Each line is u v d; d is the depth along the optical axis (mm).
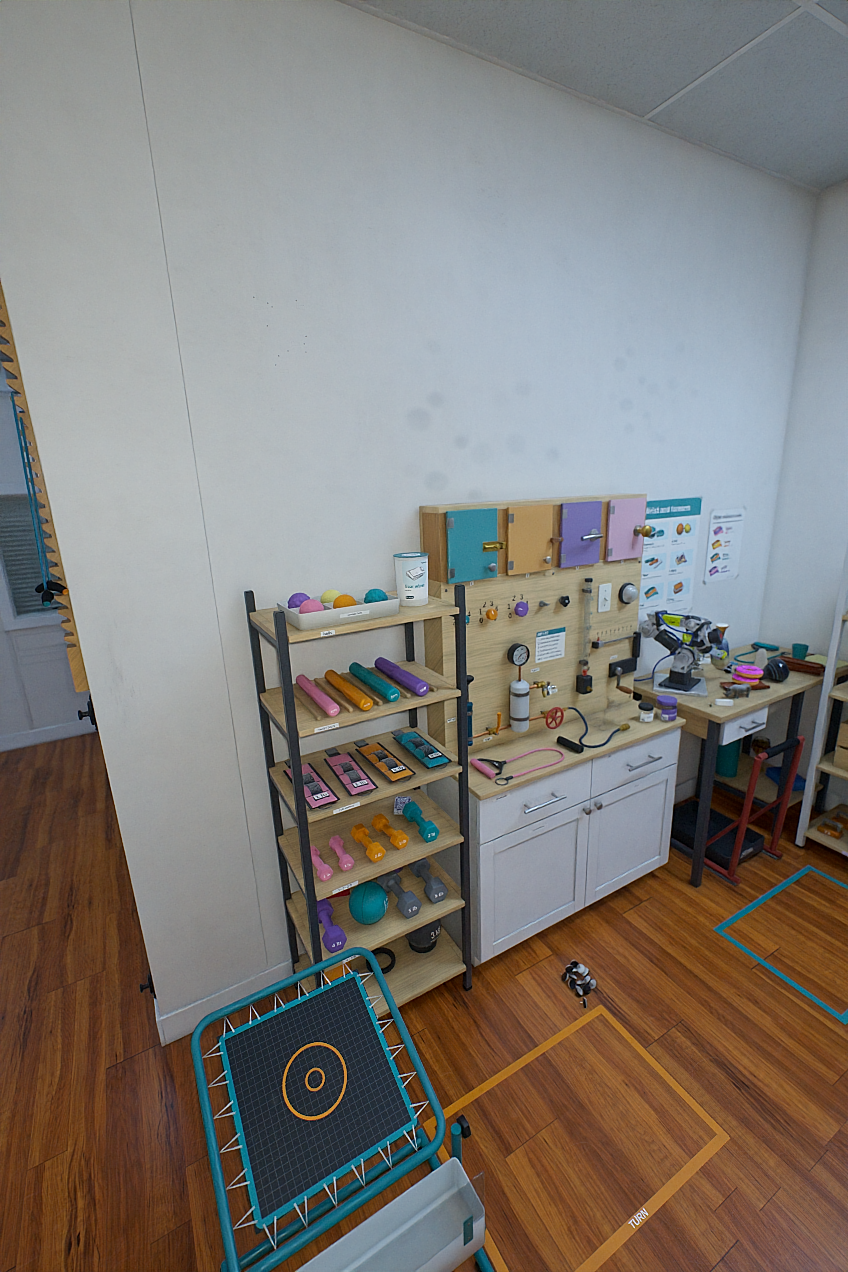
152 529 1494
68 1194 1456
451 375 1833
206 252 1416
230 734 1728
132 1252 1340
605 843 2223
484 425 1939
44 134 1218
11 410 3624
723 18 1545
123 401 1398
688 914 2299
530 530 1953
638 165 2021
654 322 2227
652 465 2403
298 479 1659
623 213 2034
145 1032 1885
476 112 1682
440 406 1838
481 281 1813
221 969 1895
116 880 2631
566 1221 1366
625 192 2018
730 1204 1386
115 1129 1601
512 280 1868
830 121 2024
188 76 1320
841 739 2477
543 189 1851
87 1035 1882
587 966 2074
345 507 1751
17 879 2664
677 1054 1748
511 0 1461
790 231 2515
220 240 1425
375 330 1675
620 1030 1830
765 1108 1591
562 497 2127
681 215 2174
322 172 1508
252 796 1811
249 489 1595
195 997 1869
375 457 1764
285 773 1714
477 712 2038
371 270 1630
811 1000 1908
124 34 1247
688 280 2269
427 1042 1815
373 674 1718
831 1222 1346
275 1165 1212
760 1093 1630
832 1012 1863
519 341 1934
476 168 1721
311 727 1450
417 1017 1901
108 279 1329
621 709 2404
